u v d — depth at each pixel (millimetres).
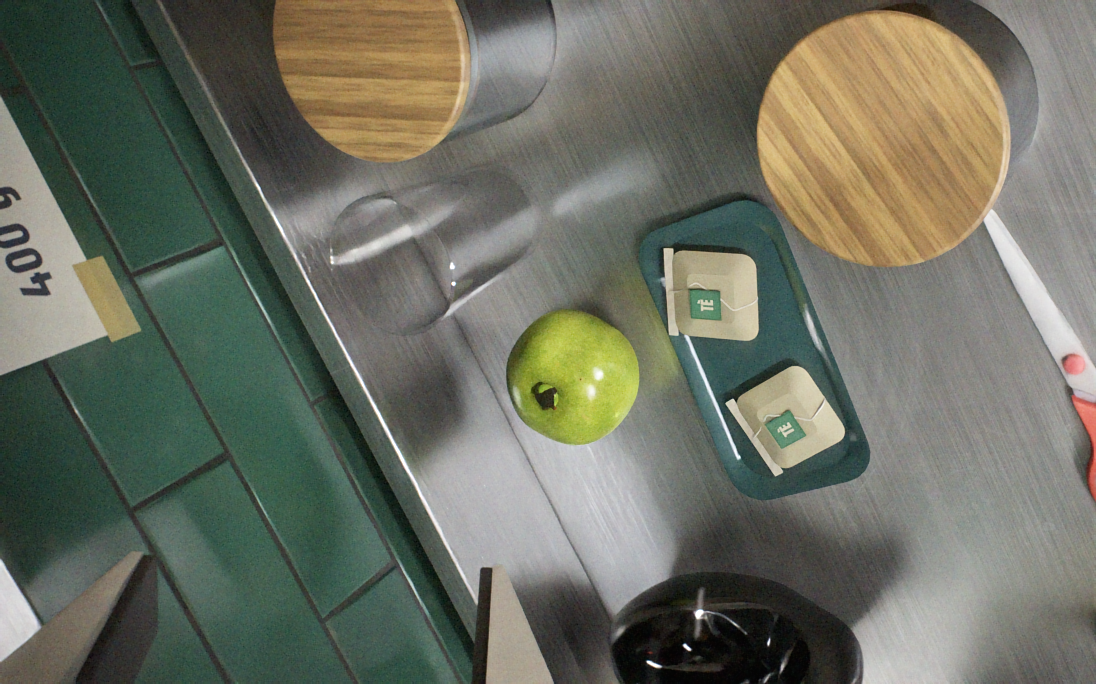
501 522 764
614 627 746
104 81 655
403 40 622
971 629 733
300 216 703
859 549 742
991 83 530
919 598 738
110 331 607
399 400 723
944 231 557
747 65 669
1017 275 647
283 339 703
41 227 594
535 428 716
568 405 699
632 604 745
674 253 717
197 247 675
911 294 679
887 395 703
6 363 559
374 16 623
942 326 678
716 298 703
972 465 699
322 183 726
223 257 684
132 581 192
